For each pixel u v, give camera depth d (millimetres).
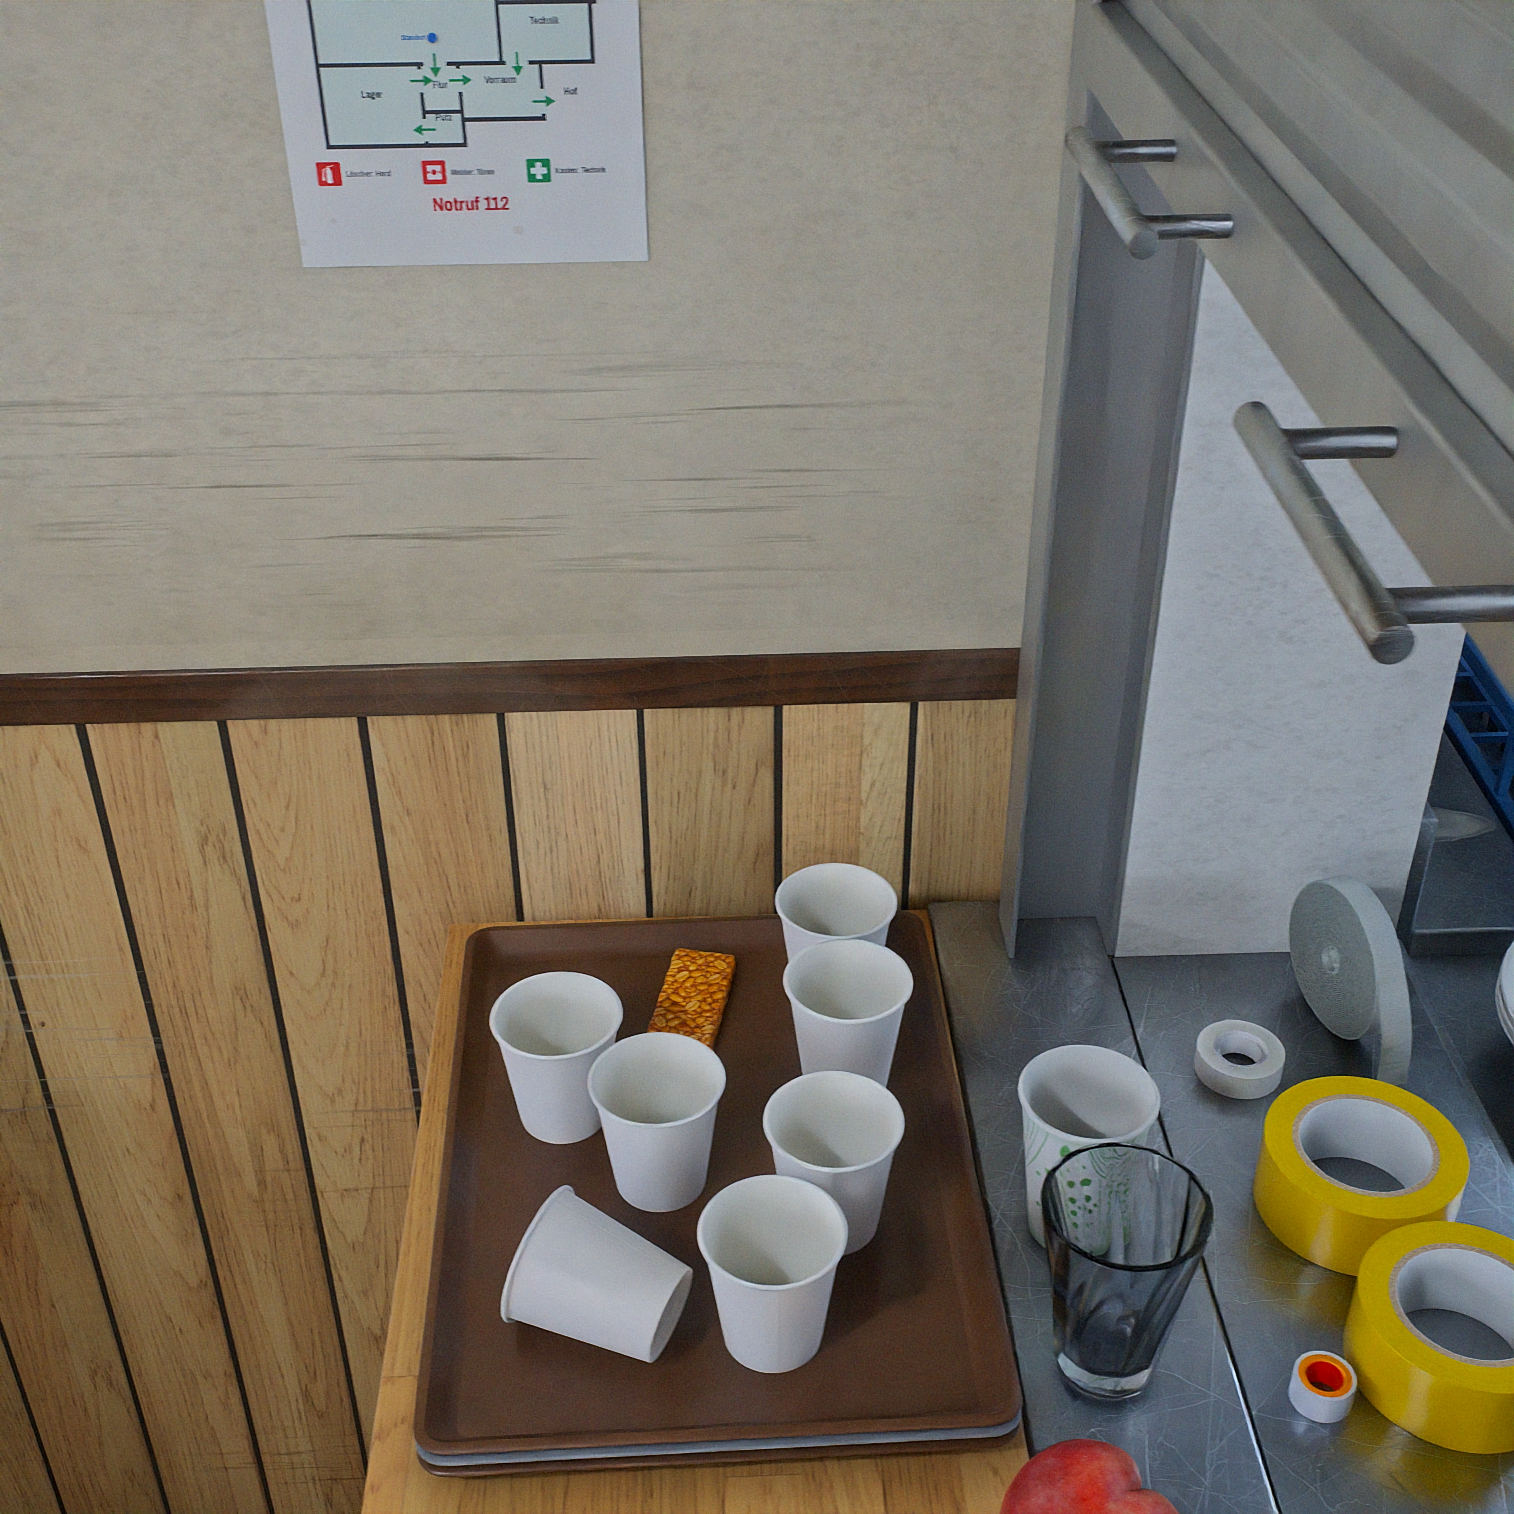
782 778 1388
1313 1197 1104
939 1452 1021
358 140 1117
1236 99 805
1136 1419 1038
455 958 1364
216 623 1295
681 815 1401
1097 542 1224
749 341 1197
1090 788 1333
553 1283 1019
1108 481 1200
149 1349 1708
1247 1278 1118
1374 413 593
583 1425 1011
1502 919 1392
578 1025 1204
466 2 1076
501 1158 1172
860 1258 1104
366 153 1121
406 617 1298
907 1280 1090
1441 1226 1085
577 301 1178
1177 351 1121
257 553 1266
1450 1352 1012
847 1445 1002
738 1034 1263
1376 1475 1009
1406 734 1264
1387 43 621
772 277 1174
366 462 1233
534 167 1129
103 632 1295
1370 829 1307
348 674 1315
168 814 1383
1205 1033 1266
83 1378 1726
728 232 1157
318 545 1265
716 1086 1123
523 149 1123
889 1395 1026
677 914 1452
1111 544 1225
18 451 1219
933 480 1256
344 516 1254
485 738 1357
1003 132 1130
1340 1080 1183
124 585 1276
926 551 1285
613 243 1157
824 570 1290
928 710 1358
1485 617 493
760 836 1415
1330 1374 1050
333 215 1141
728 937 1336
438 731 1352
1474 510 520
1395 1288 1048
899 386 1217
